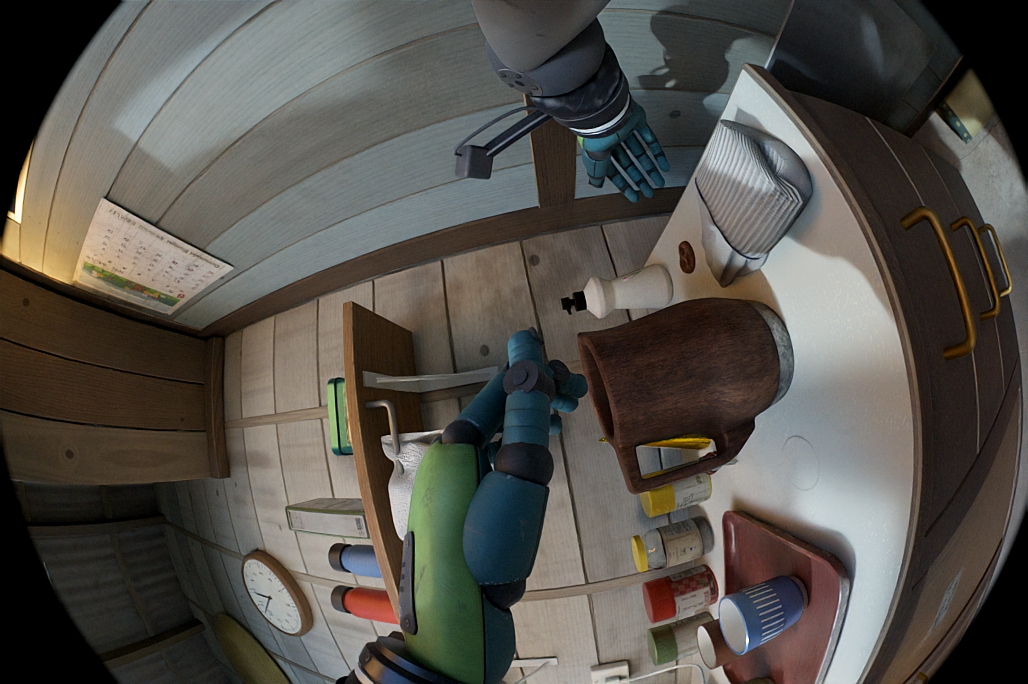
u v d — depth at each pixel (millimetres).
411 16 168
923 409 72
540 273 614
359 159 339
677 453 512
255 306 619
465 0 163
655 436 222
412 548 88
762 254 182
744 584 256
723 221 188
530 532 88
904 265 99
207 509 611
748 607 154
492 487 95
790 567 176
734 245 191
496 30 88
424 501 97
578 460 534
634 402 209
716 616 325
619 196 531
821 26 108
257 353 680
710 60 231
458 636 64
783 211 139
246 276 495
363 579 524
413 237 558
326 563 540
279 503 585
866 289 110
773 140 143
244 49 119
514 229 597
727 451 200
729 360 193
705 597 333
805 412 186
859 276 114
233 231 363
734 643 155
